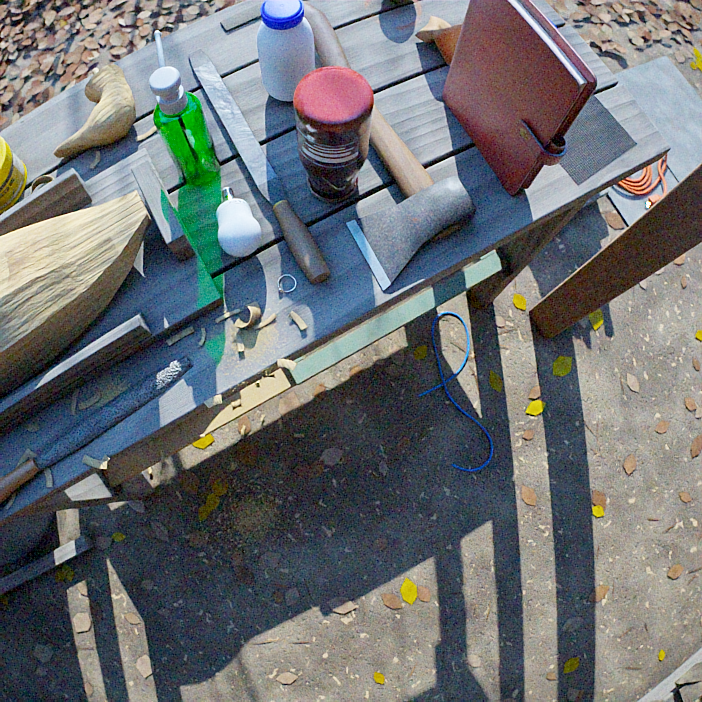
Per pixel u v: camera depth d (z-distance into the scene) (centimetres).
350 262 61.9
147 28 179.7
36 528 123.5
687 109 158.8
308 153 52.3
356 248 62.2
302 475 136.1
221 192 63.1
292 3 51.2
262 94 65.7
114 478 107.2
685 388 142.0
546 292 145.9
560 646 128.9
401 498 135.8
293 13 51.0
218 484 135.2
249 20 67.7
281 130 64.8
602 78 67.8
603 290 106.6
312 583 131.6
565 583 132.2
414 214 60.7
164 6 183.8
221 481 135.4
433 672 127.7
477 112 60.1
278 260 61.8
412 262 62.0
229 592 130.7
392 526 134.5
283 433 138.1
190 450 136.8
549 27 43.4
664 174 153.2
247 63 66.7
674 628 129.4
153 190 55.1
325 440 138.0
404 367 141.6
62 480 56.9
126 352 57.8
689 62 164.5
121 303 58.6
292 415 138.7
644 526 134.9
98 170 63.6
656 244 84.0
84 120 64.9
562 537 134.4
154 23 178.6
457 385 141.0
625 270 96.2
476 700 126.1
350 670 127.5
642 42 164.0
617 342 143.9
